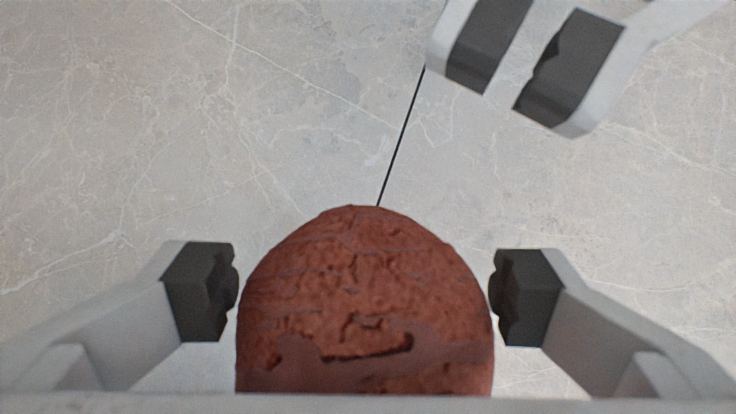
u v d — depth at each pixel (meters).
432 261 0.088
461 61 0.074
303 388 0.076
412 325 0.078
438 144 0.214
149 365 0.080
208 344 0.208
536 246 0.204
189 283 0.078
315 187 0.215
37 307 0.216
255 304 0.085
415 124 0.216
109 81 0.230
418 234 0.093
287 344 0.078
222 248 0.088
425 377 0.077
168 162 0.222
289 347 0.078
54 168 0.226
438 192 0.210
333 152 0.217
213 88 0.226
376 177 0.213
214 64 0.228
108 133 0.226
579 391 0.194
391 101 0.218
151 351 0.079
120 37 0.234
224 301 0.093
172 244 0.089
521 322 0.084
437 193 0.210
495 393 0.196
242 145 0.220
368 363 0.076
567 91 0.070
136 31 0.233
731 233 0.198
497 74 0.216
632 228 0.202
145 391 0.207
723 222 0.199
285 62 0.225
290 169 0.217
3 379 0.056
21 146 0.229
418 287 0.083
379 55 0.222
